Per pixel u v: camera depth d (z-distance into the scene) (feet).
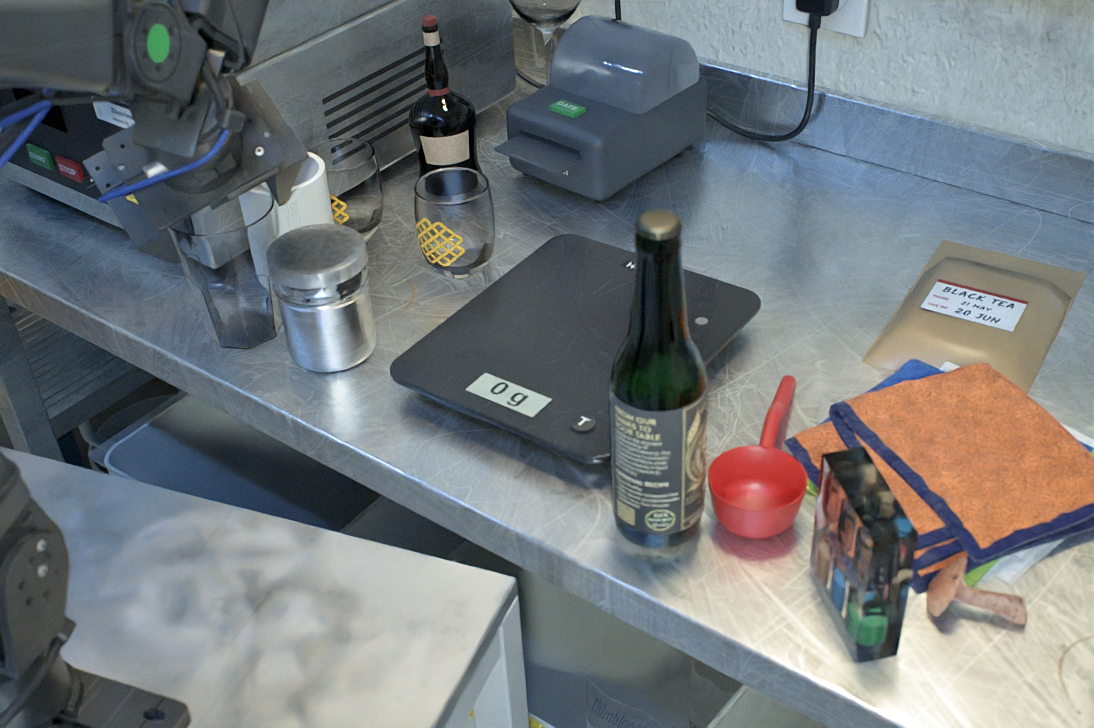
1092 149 3.632
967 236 3.664
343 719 2.453
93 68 2.215
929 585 2.559
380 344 3.367
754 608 2.581
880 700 2.387
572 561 2.716
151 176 2.722
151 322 3.497
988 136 3.741
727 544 2.728
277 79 3.539
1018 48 3.613
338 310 3.158
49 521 2.305
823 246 3.655
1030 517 2.646
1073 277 3.469
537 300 3.353
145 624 2.670
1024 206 3.783
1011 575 2.616
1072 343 3.239
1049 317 3.274
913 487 2.724
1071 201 3.687
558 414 2.972
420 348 3.205
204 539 2.865
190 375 3.349
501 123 4.370
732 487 2.831
